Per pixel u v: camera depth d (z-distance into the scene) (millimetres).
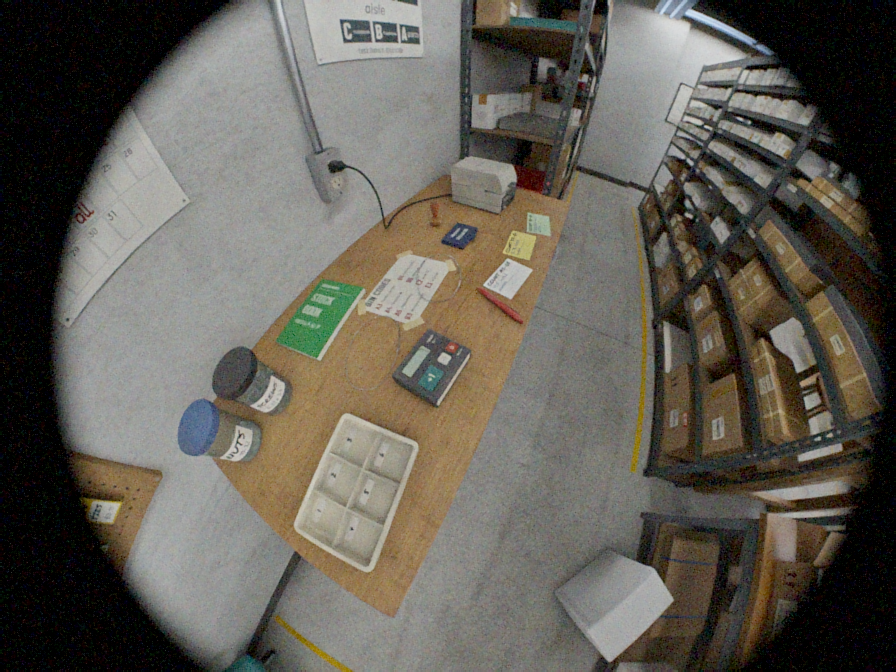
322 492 297
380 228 669
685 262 1368
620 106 2252
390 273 561
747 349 684
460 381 421
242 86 187
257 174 306
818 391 703
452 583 838
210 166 221
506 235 656
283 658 500
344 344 454
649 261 2096
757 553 321
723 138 1053
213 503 385
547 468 1133
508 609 770
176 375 281
